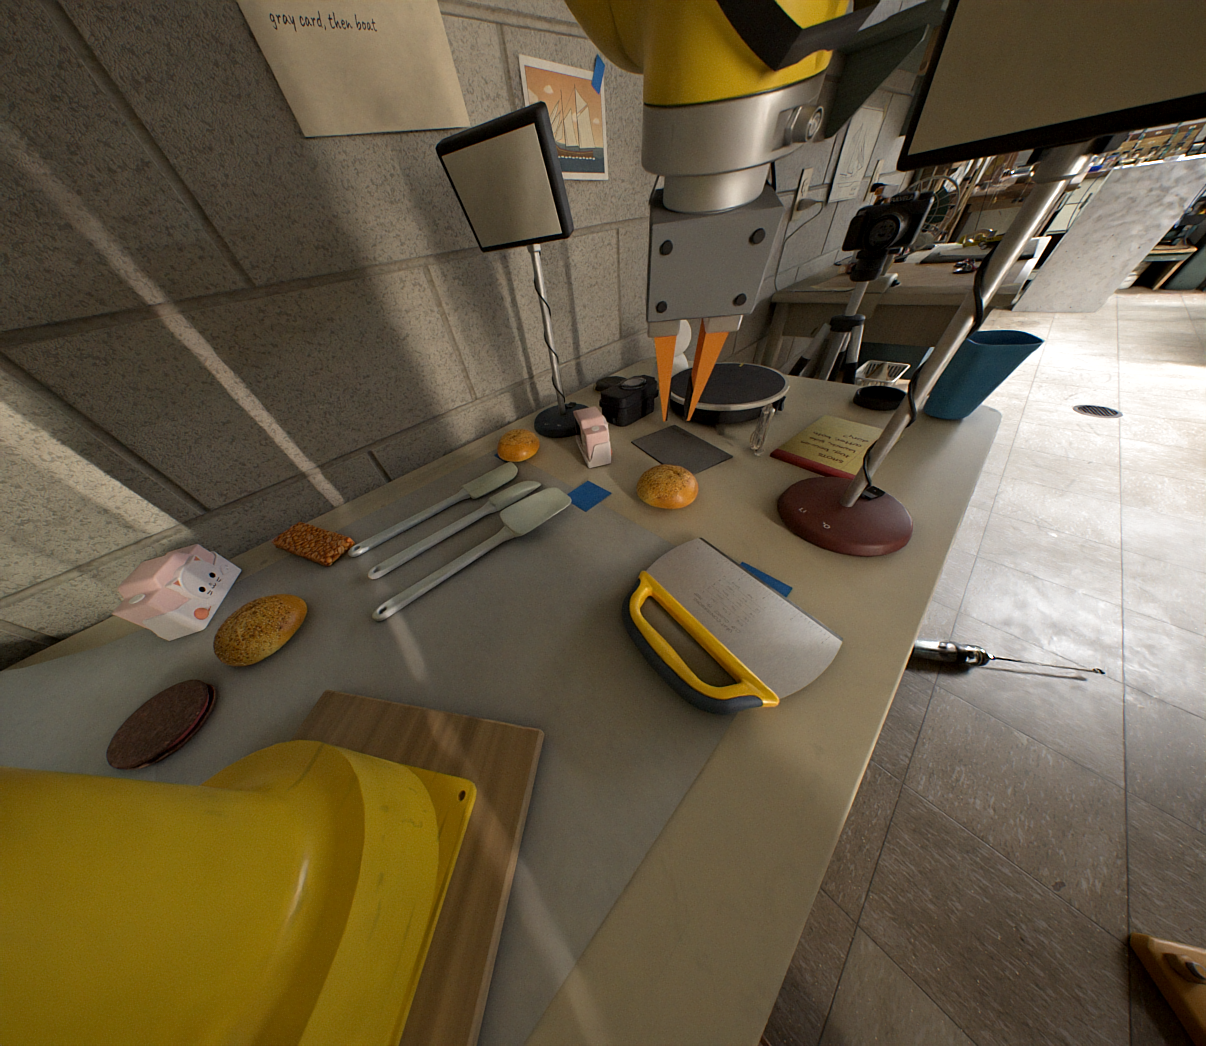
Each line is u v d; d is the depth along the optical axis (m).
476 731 0.221
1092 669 0.812
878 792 0.702
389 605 0.321
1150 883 0.571
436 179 0.402
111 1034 0.076
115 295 0.292
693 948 0.153
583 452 0.482
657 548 0.338
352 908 0.118
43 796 0.079
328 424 0.443
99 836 0.082
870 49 0.780
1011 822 0.645
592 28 0.140
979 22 0.148
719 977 0.146
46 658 0.341
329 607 0.339
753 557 0.314
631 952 0.154
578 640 0.274
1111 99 0.130
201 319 0.331
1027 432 1.521
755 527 0.342
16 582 0.329
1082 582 0.974
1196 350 1.853
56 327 0.282
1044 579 0.996
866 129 1.033
